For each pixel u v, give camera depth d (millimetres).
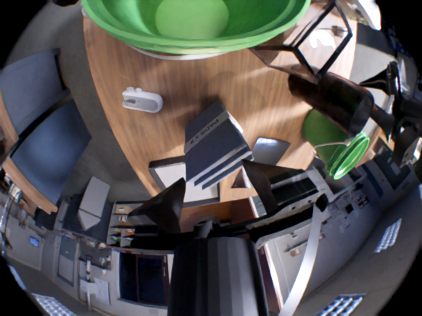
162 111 277
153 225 96
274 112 320
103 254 1476
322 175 2179
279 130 369
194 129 276
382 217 1201
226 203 2694
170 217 116
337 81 126
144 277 1403
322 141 280
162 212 108
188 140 269
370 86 71
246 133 362
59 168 590
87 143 1000
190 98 267
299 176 69
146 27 95
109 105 231
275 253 1653
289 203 63
